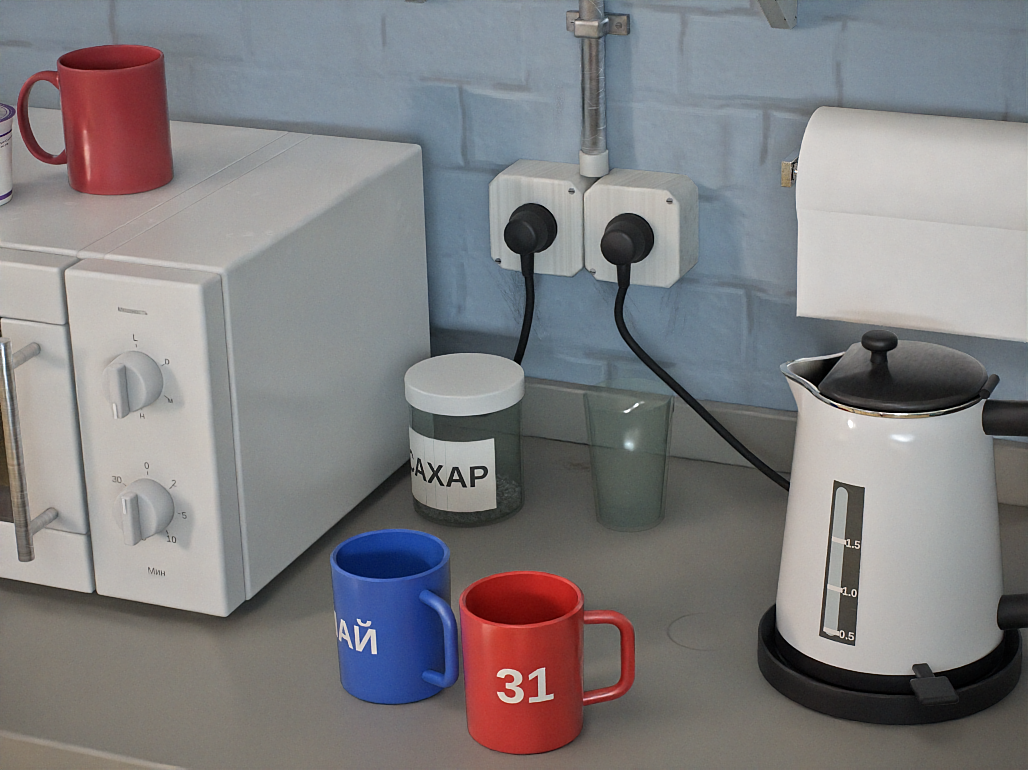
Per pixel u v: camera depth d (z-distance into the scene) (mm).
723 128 1954
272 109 2112
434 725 1654
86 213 1834
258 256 1750
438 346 2131
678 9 1933
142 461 1755
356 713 1672
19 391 1777
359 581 1648
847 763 1594
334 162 1939
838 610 1634
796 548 1659
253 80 2109
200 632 1789
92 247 1759
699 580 1844
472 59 2020
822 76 1905
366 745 1632
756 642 1751
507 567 1874
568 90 1995
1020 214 1738
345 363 1900
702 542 1905
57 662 1752
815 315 1830
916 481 1596
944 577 1618
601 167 1980
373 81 2064
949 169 1755
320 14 2061
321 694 1698
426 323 2031
